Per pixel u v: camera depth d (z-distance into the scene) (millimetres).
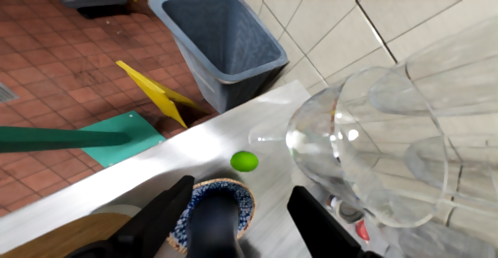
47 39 726
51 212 95
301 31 343
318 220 52
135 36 891
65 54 743
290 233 163
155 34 940
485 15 167
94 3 736
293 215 70
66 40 755
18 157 622
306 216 59
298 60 415
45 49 716
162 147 128
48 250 60
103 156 723
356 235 204
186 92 955
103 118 760
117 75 818
